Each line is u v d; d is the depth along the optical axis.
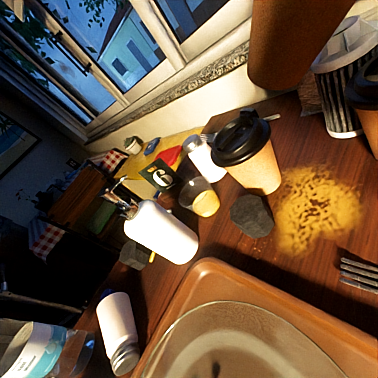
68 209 1.180
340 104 0.259
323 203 0.257
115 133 1.276
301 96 0.353
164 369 0.256
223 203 0.373
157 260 0.394
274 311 0.218
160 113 0.856
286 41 0.156
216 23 0.530
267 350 0.202
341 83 0.240
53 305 1.120
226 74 0.551
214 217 0.366
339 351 0.174
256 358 0.204
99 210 1.576
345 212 0.235
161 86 0.770
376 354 0.155
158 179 0.465
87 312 0.436
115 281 0.439
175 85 0.729
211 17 0.525
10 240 1.402
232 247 0.304
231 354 0.219
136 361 0.280
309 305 0.188
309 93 0.343
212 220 0.365
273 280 0.240
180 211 0.444
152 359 0.265
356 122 0.270
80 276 1.713
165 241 0.300
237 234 0.312
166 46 0.620
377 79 0.186
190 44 0.611
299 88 0.343
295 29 0.147
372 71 0.204
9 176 1.703
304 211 0.267
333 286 0.203
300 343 0.191
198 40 0.589
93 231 1.414
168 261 0.373
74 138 1.837
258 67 0.188
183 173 0.539
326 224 0.240
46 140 1.844
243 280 0.246
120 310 0.319
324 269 0.215
